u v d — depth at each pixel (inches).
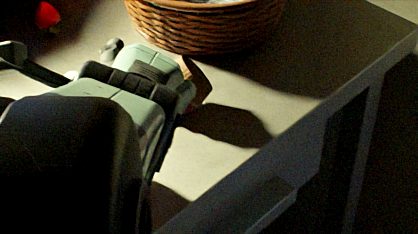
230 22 40.61
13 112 6.81
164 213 34.14
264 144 37.46
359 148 50.01
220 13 39.96
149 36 42.95
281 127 38.37
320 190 67.36
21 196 5.99
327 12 45.77
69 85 17.35
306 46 43.29
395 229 63.21
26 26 44.19
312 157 43.28
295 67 41.89
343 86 40.86
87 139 6.44
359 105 47.98
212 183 35.52
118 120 6.98
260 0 39.99
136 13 42.58
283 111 39.25
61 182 6.07
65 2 46.03
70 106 6.95
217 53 42.27
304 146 41.83
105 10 45.49
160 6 40.87
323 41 43.66
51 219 5.87
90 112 6.84
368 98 47.32
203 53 42.26
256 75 41.32
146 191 7.70
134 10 42.16
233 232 37.97
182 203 34.59
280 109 39.35
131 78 21.90
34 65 24.21
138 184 7.32
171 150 37.04
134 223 6.76
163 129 21.11
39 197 5.98
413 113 56.16
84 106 6.95
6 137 6.44
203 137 37.74
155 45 43.09
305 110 39.33
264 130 38.19
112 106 7.20
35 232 5.83
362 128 48.85
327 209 54.82
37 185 6.05
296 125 38.79
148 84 21.94
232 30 41.26
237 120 38.69
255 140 37.65
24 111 6.83
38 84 40.44
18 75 40.95
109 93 18.29
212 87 38.47
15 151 6.29
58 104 6.99
